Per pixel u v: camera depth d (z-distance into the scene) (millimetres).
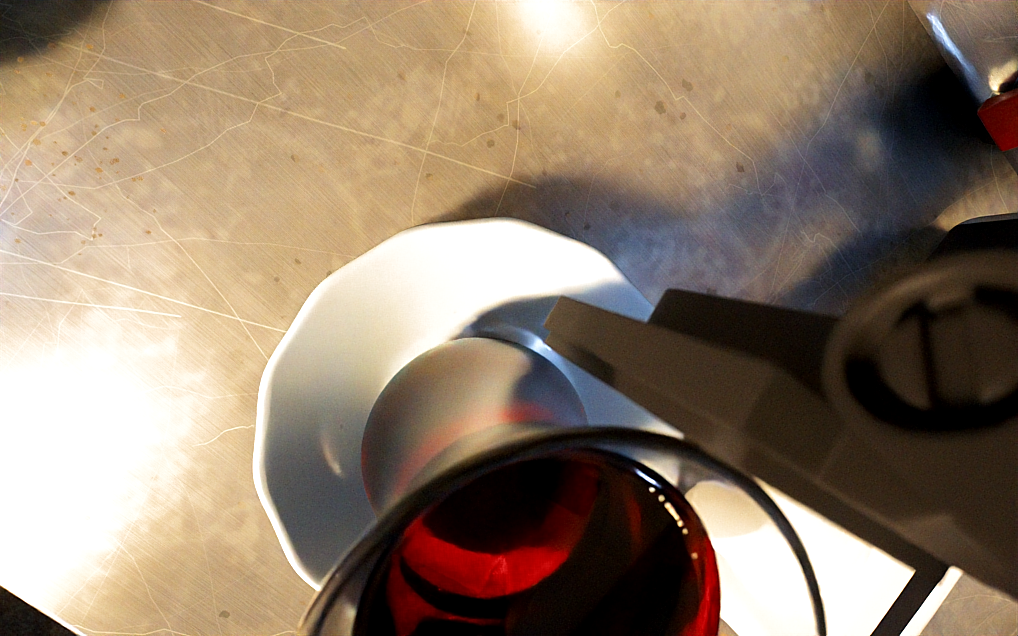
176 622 114
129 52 103
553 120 123
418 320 115
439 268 109
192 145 107
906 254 150
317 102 112
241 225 110
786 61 136
